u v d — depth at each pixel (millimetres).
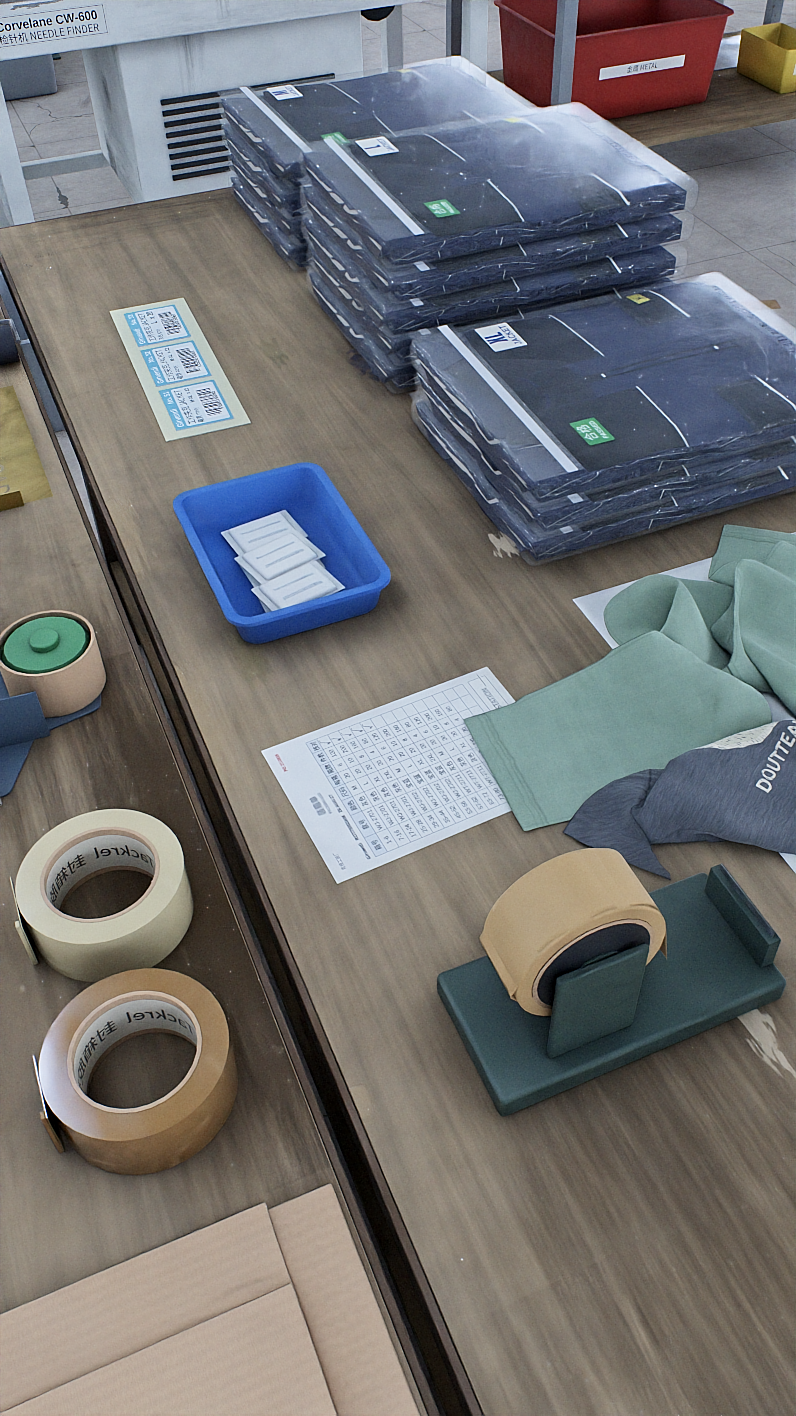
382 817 894
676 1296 651
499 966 692
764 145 3802
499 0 3397
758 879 849
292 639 1038
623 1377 624
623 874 686
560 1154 709
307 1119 727
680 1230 676
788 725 910
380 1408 611
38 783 924
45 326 1450
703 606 1039
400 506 1176
